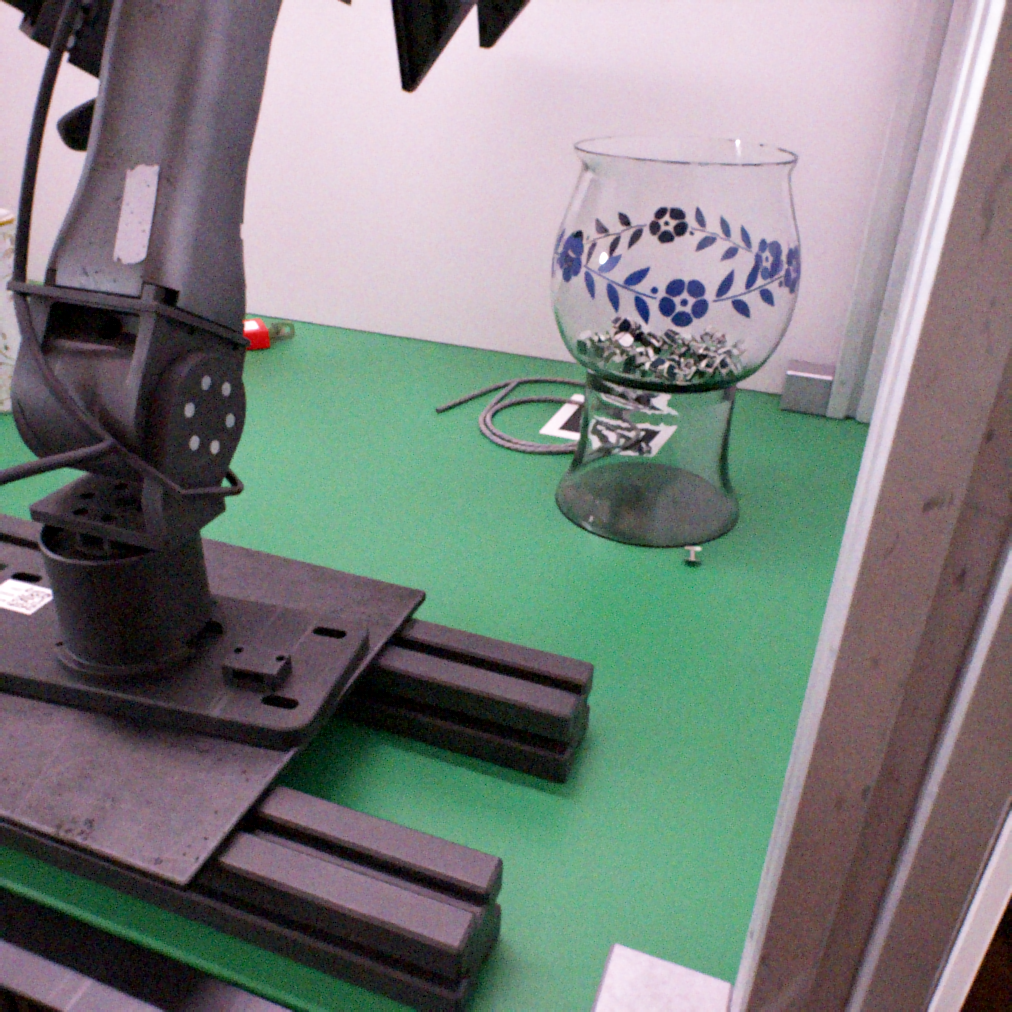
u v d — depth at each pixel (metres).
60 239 0.340
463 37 0.791
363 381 0.830
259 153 0.910
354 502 0.626
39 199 1.035
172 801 0.327
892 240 0.714
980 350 0.144
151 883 0.334
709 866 0.366
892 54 0.686
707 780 0.407
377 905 0.299
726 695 0.459
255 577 0.457
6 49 0.962
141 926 0.334
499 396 0.796
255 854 0.315
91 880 0.349
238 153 0.357
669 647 0.492
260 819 0.333
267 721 0.351
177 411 0.333
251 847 0.318
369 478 0.659
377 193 0.884
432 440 0.720
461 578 0.546
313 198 0.911
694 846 0.374
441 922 0.294
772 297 0.509
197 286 0.341
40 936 0.333
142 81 0.337
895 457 0.156
